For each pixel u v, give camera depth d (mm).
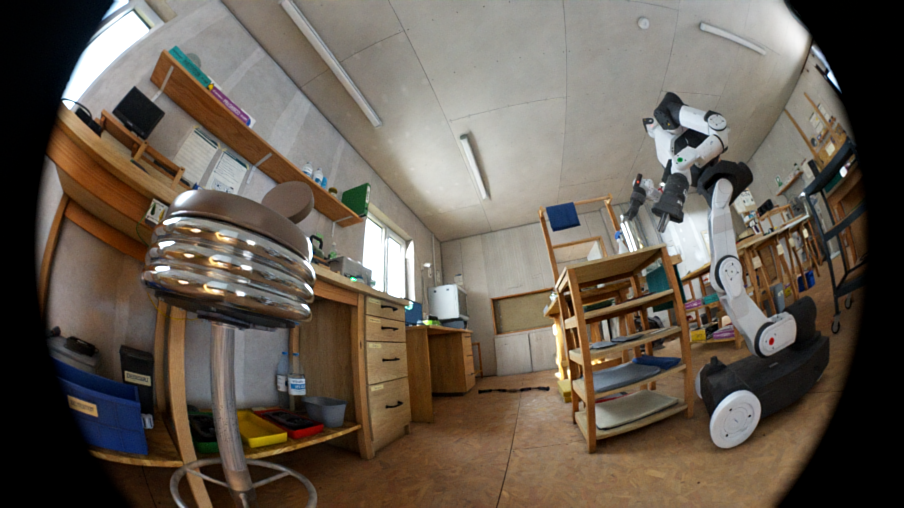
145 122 295
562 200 3570
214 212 221
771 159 1367
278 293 282
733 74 875
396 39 1302
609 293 1429
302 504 351
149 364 262
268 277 262
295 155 1487
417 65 1541
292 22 940
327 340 1149
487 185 3133
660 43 1048
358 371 980
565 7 1024
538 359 3302
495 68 1603
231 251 227
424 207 3510
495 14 1153
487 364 3592
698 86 1284
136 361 212
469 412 1630
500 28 1261
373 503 455
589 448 650
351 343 1044
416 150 2449
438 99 1877
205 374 605
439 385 2363
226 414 210
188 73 426
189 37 398
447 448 968
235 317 286
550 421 1146
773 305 723
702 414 472
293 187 604
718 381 424
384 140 2260
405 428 1214
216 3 438
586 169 2856
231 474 152
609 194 1369
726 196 516
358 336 1049
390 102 1847
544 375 2790
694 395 672
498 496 499
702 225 3030
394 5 1040
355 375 976
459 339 2498
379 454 872
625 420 678
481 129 2242
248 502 137
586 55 1393
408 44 1356
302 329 1231
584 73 1567
